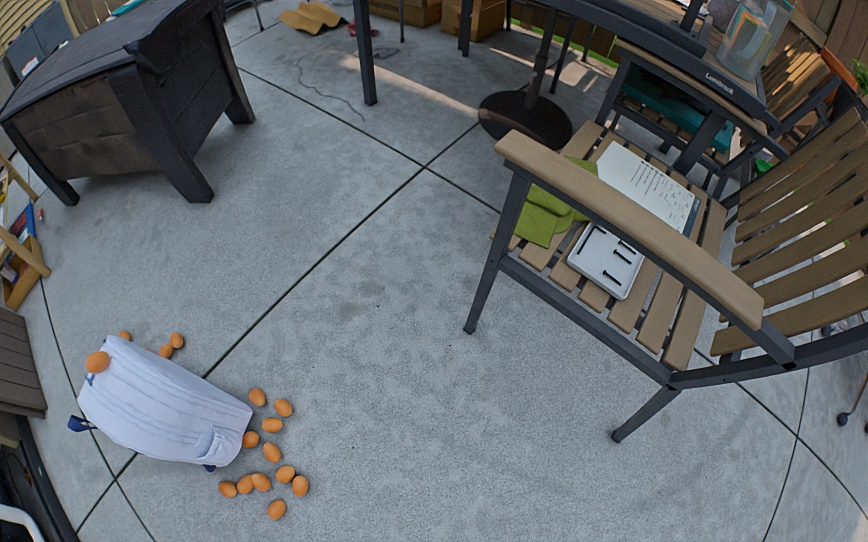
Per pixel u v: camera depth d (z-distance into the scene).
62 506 0.614
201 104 1.076
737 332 0.429
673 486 0.780
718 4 0.667
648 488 0.784
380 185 1.269
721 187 0.842
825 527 0.566
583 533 0.735
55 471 0.670
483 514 0.768
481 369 0.955
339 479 0.800
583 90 1.666
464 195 1.256
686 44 0.552
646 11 0.619
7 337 0.742
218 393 0.735
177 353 0.933
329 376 0.932
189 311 1.003
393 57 1.746
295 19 1.986
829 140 0.380
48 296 0.988
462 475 0.817
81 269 1.059
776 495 0.710
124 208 1.212
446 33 1.922
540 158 0.417
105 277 1.047
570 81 1.702
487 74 1.681
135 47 0.628
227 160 1.337
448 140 1.401
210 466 0.709
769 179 0.554
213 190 1.253
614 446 0.847
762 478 0.752
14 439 0.592
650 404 0.611
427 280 1.085
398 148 1.369
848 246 0.269
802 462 0.748
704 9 0.694
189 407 0.608
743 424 0.852
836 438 0.759
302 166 1.314
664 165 0.779
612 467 0.819
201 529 0.695
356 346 0.977
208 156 1.352
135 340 0.941
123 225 1.167
